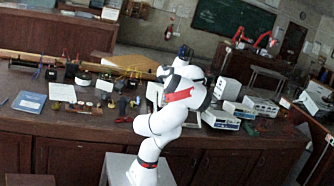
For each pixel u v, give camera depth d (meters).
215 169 2.309
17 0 6.395
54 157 1.782
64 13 4.872
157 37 8.092
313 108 3.420
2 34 4.539
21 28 4.627
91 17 5.178
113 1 7.018
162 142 1.450
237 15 8.549
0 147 1.622
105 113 2.010
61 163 1.819
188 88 1.176
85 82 2.320
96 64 2.816
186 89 1.176
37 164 1.764
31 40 4.784
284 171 2.717
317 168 3.181
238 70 7.068
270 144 2.438
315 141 3.310
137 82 2.564
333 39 9.091
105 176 1.725
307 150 3.027
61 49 5.050
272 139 2.395
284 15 9.120
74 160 1.840
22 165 1.731
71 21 4.876
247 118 2.563
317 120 3.346
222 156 2.273
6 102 1.702
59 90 2.115
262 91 7.401
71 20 4.869
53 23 4.798
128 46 7.730
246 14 8.632
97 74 2.671
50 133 1.716
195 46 8.588
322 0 6.386
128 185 1.456
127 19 7.597
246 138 2.271
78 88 2.260
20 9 4.454
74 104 1.897
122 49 7.262
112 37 5.274
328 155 3.059
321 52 9.625
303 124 3.255
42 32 4.796
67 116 1.809
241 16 8.608
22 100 1.775
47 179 1.554
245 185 2.568
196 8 8.035
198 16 8.172
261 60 7.151
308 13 9.452
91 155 1.865
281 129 2.681
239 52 6.826
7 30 4.545
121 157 1.679
